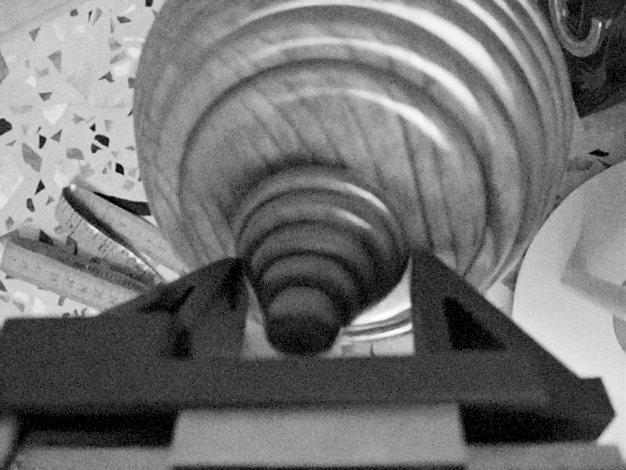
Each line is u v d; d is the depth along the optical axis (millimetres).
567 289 274
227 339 113
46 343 80
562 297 284
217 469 67
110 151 318
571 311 284
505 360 69
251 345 320
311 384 70
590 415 87
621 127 287
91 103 316
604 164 290
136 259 318
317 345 97
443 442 65
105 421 80
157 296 105
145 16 308
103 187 321
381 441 66
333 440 66
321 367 72
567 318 284
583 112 280
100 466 73
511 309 303
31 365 77
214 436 69
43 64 317
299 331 96
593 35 233
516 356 70
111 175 319
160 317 81
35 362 77
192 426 70
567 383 92
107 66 313
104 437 81
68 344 79
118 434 79
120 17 310
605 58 236
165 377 73
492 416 70
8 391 74
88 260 325
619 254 278
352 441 66
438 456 63
